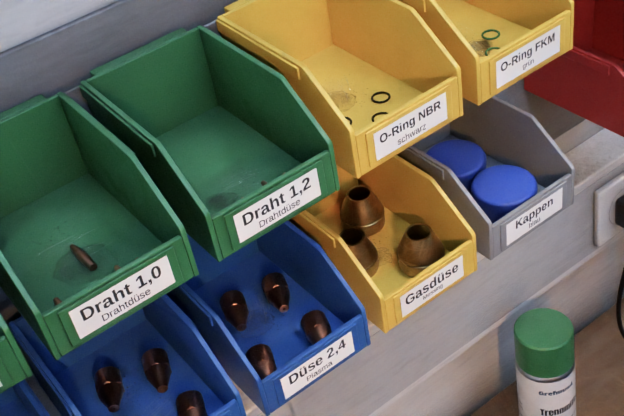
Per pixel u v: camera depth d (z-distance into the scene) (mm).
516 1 788
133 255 647
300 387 736
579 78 934
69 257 655
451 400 1222
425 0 716
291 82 690
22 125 678
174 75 736
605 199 1120
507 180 846
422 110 687
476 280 1048
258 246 868
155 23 731
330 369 750
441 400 1208
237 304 795
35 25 682
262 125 723
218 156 720
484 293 1068
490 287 1071
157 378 750
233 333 797
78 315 579
